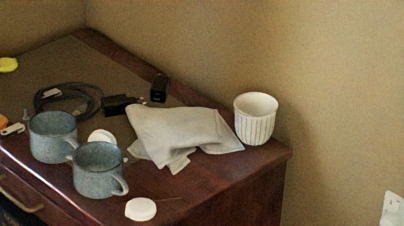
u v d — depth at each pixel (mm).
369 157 1875
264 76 2005
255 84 2033
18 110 2049
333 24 1821
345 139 1903
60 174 1885
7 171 1985
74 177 1825
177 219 1808
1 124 1986
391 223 1849
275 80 1986
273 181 2005
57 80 2146
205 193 1854
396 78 1759
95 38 2300
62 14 2330
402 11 1697
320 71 1887
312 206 2040
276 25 1928
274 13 1920
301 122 1975
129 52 2255
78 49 2254
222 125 2032
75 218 1865
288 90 1969
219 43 2068
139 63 2218
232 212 1950
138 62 2221
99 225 1777
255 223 2024
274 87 1995
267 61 1983
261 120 1920
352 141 1892
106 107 2022
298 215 2082
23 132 1991
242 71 2047
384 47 1753
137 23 2247
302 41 1893
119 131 2001
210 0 2041
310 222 2062
